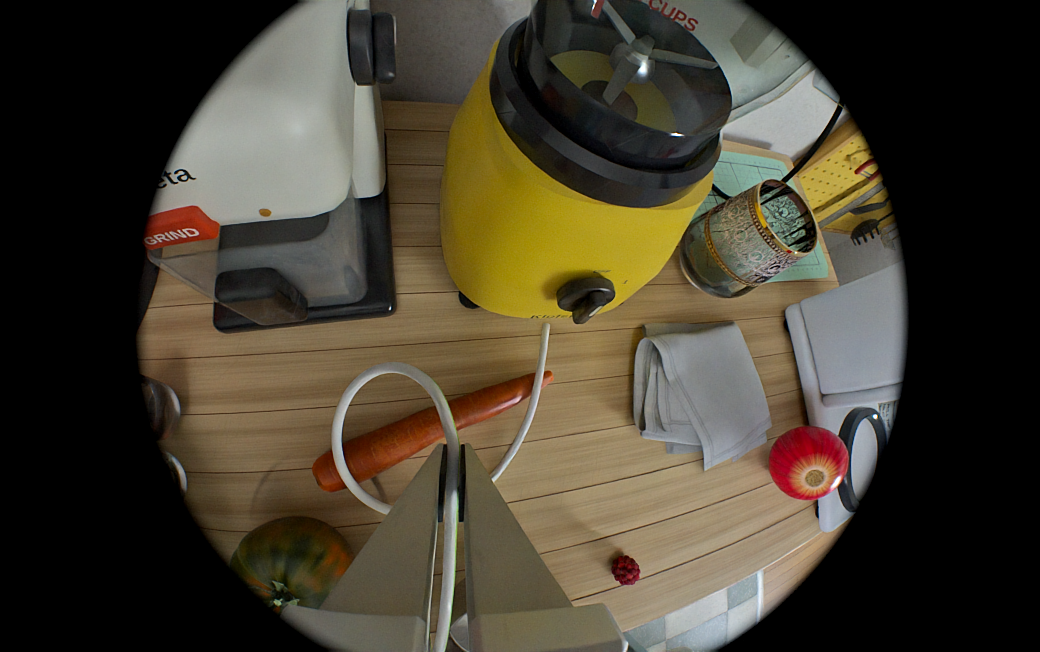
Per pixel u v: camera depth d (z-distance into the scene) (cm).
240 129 7.2
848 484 26.0
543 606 6.0
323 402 22.1
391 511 9.1
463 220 19.2
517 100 13.6
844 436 27.9
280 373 21.9
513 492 23.5
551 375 25.0
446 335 25.4
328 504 20.5
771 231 22.3
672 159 14.2
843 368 26.9
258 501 19.4
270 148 7.8
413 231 27.0
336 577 16.0
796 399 31.8
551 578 6.8
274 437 20.8
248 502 19.2
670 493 26.1
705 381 27.7
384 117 29.3
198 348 20.9
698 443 26.3
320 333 23.3
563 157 13.7
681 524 25.6
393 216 26.9
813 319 29.9
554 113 13.5
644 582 23.6
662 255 20.2
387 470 22.0
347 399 18.3
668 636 104.1
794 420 31.0
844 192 54.3
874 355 23.9
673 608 23.5
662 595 23.6
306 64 7.8
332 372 22.8
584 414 26.2
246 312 15.3
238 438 20.1
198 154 7.1
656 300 30.7
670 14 7.7
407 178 28.1
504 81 13.9
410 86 31.1
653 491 25.8
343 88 9.8
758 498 27.8
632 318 29.6
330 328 23.5
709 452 26.5
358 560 6.8
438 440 23.3
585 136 13.5
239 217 9.9
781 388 31.6
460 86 32.0
